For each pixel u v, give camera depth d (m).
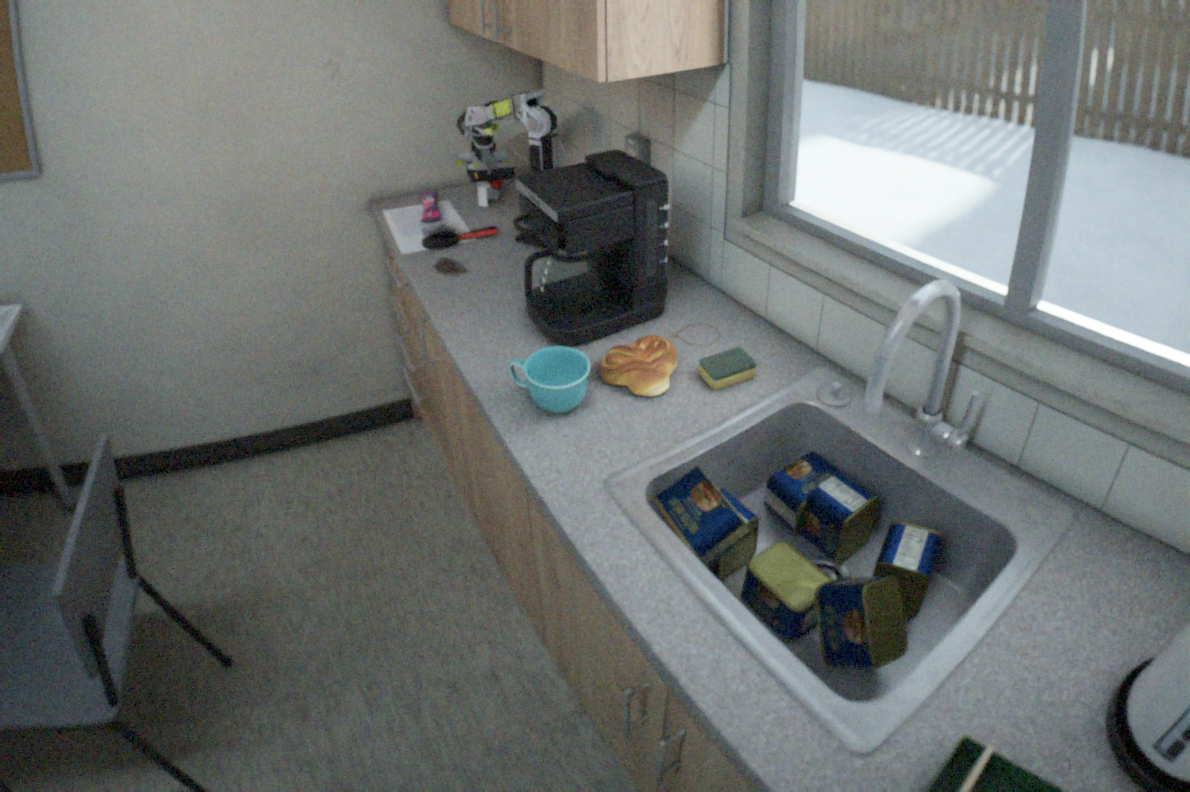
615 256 1.281
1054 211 0.808
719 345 1.165
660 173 1.255
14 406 1.254
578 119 1.928
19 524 1.115
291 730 0.802
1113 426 0.622
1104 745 0.297
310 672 0.963
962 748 0.340
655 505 0.825
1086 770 0.279
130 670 0.825
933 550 0.661
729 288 1.346
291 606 1.141
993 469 0.742
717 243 1.378
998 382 0.786
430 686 0.981
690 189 1.457
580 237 1.145
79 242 1.392
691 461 0.862
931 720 0.390
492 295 1.359
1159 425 0.553
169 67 1.523
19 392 1.189
